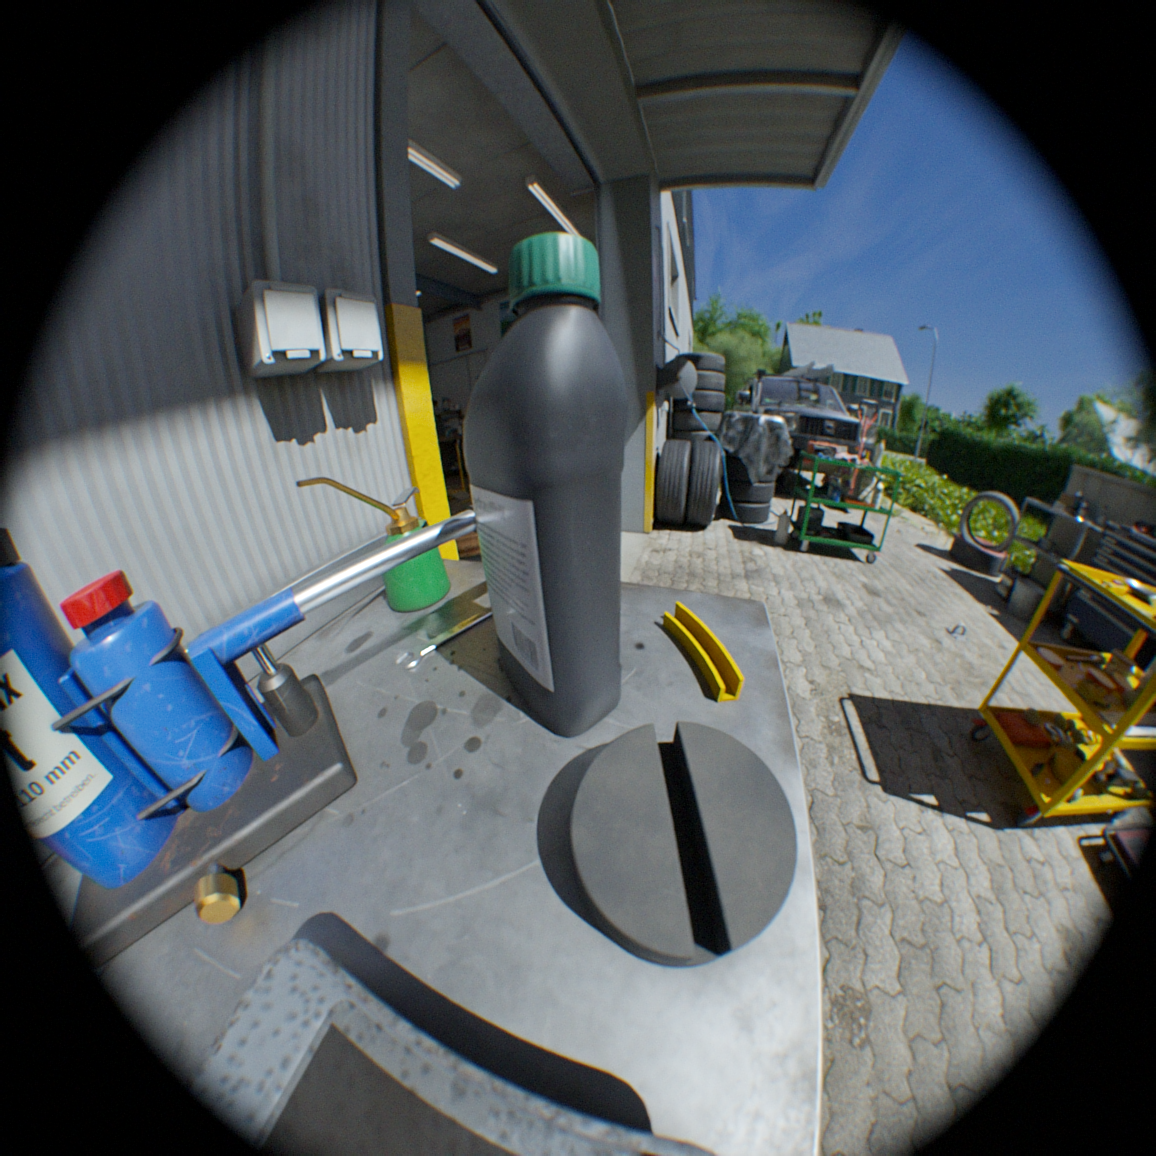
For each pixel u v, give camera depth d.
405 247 0.314
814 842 0.740
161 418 0.138
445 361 6.113
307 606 0.154
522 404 0.107
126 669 0.069
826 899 0.600
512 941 0.100
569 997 0.083
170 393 0.140
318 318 0.221
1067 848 0.367
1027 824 0.496
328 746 0.154
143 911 0.052
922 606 1.726
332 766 0.143
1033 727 0.638
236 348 0.183
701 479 2.696
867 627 1.600
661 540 2.853
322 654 0.263
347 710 0.206
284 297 0.180
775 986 0.076
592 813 0.120
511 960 0.093
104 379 0.087
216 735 0.113
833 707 1.161
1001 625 1.420
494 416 0.118
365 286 0.293
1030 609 1.352
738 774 0.129
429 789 0.160
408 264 0.328
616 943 0.098
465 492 4.959
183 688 0.097
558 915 0.109
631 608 0.316
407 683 0.233
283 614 0.141
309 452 0.288
